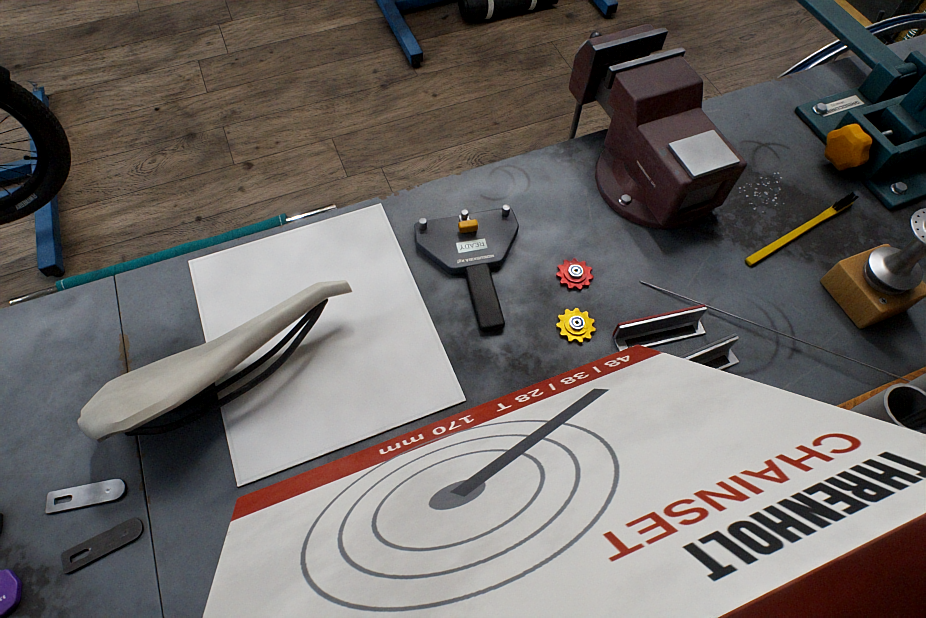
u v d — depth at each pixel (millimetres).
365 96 2142
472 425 508
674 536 291
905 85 819
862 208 735
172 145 2011
